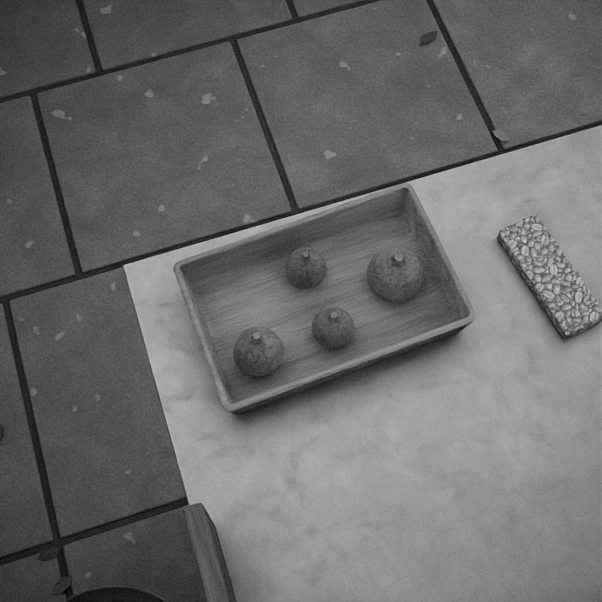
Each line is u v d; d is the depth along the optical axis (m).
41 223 1.865
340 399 0.820
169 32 2.047
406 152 1.917
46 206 1.880
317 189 1.886
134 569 1.598
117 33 2.048
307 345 0.834
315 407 0.818
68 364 1.746
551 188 0.900
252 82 1.993
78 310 1.789
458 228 0.885
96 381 1.732
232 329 0.841
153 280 0.868
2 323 1.781
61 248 1.842
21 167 1.917
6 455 1.680
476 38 2.027
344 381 0.827
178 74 2.002
